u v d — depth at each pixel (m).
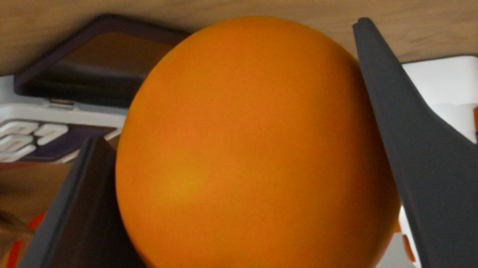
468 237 0.065
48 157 0.296
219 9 0.228
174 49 0.106
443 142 0.076
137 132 0.098
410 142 0.078
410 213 0.071
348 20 0.266
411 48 0.324
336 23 0.267
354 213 0.094
